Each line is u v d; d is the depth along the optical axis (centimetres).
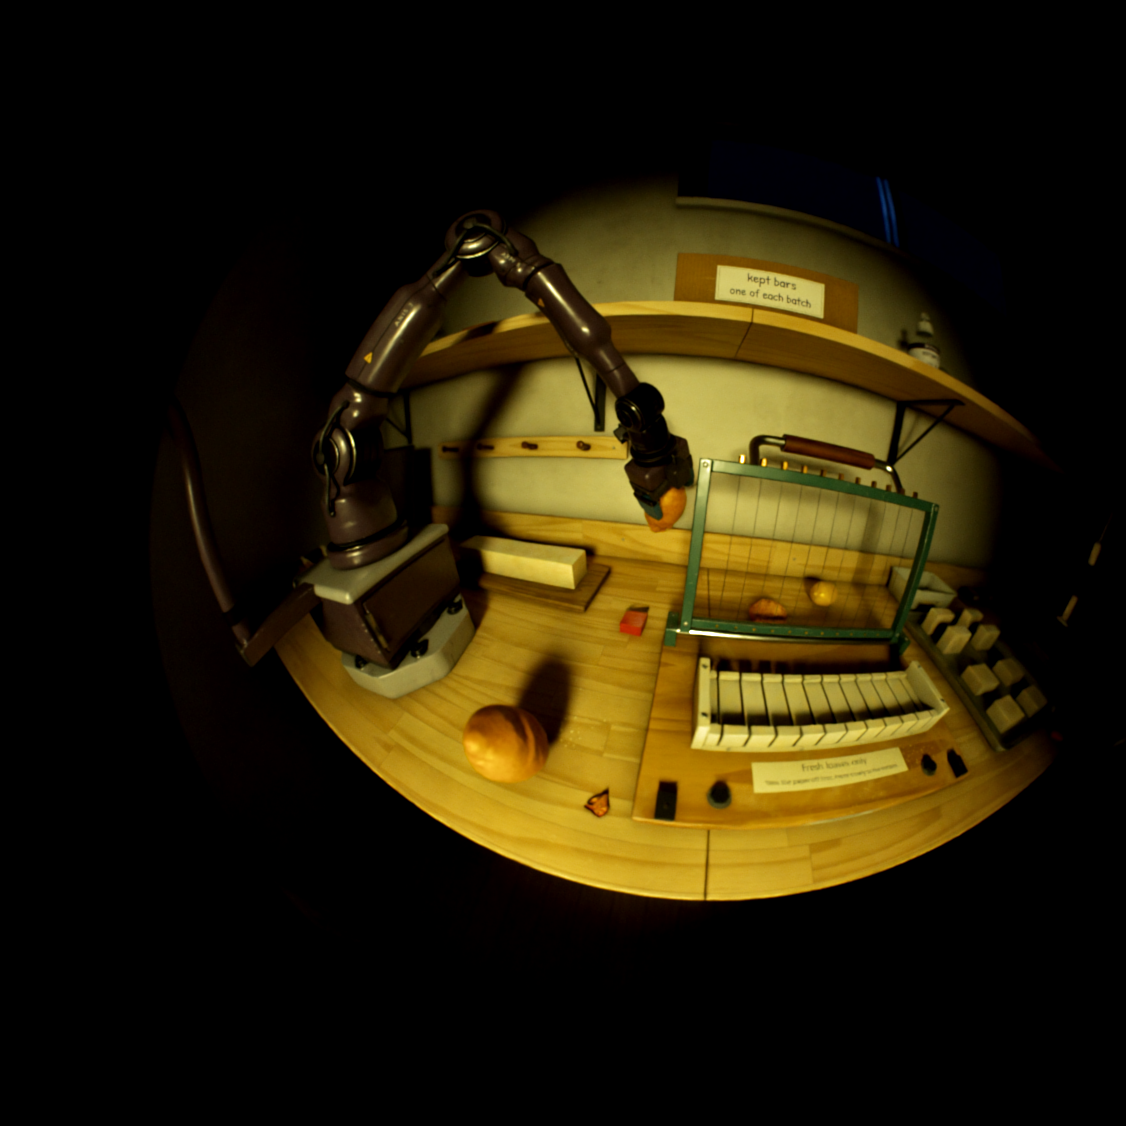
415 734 19.6
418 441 60.7
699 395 51.5
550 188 27.8
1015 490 44.9
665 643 37.7
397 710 21.2
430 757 18.0
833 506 58.0
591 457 58.0
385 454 41.0
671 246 36.9
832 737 21.6
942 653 36.3
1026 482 42.6
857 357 29.9
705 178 28.5
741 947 23.2
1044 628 38.8
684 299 29.1
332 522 17.4
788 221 30.3
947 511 53.1
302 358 20.4
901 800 15.0
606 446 56.6
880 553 61.2
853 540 60.8
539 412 55.7
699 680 26.8
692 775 21.0
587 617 45.1
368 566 20.8
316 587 15.3
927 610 49.9
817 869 12.0
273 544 25.0
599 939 25.4
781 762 21.9
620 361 26.5
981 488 48.1
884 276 32.0
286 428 23.6
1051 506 41.7
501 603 45.2
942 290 28.6
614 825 17.1
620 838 16.0
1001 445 37.1
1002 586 59.0
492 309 44.3
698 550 34.7
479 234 12.3
